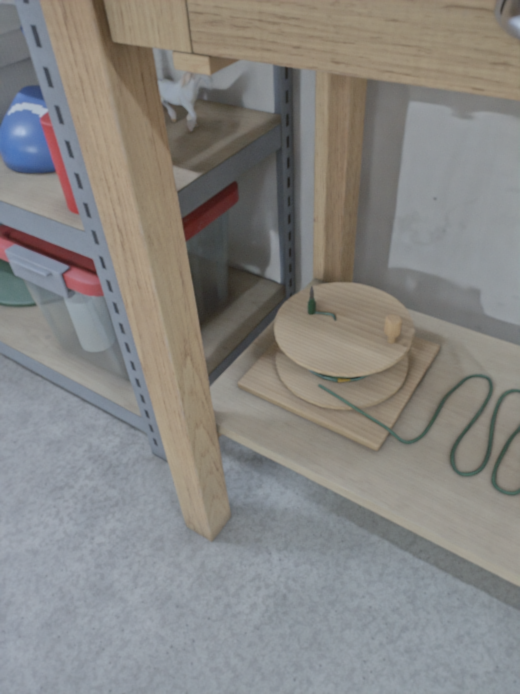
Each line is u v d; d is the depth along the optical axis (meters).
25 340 1.127
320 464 0.706
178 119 0.972
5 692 0.751
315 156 0.845
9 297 1.210
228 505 0.895
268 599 0.822
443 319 1.043
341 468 0.699
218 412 0.777
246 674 0.751
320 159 0.843
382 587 0.826
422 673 0.741
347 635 0.780
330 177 0.852
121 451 1.035
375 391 0.758
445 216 0.917
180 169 0.827
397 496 0.666
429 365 0.816
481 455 0.703
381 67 0.308
